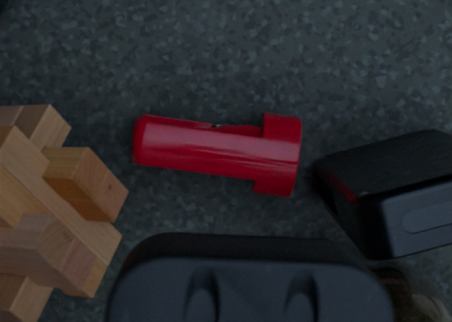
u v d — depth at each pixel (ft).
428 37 1.337
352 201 0.998
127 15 1.318
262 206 1.363
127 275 0.450
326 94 1.343
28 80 1.326
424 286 1.198
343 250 0.507
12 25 1.314
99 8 1.315
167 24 1.321
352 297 0.455
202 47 1.328
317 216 1.368
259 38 1.329
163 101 1.337
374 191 0.986
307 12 1.326
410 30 1.334
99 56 1.325
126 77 1.330
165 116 1.340
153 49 1.326
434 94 1.348
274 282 0.453
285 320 0.462
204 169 1.234
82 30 1.319
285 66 1.335
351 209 1.014
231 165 1.229
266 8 1.323
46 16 1.314
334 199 1.166
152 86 1.333
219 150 1.223
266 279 0.453
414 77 1.344
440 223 0.973
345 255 0.483
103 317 1.378
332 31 1.331
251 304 0.454
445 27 1.335
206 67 1.332
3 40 1.317
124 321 0.452
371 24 1.331
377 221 0.972
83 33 1.319
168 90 1.335
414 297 1.161
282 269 0.453
